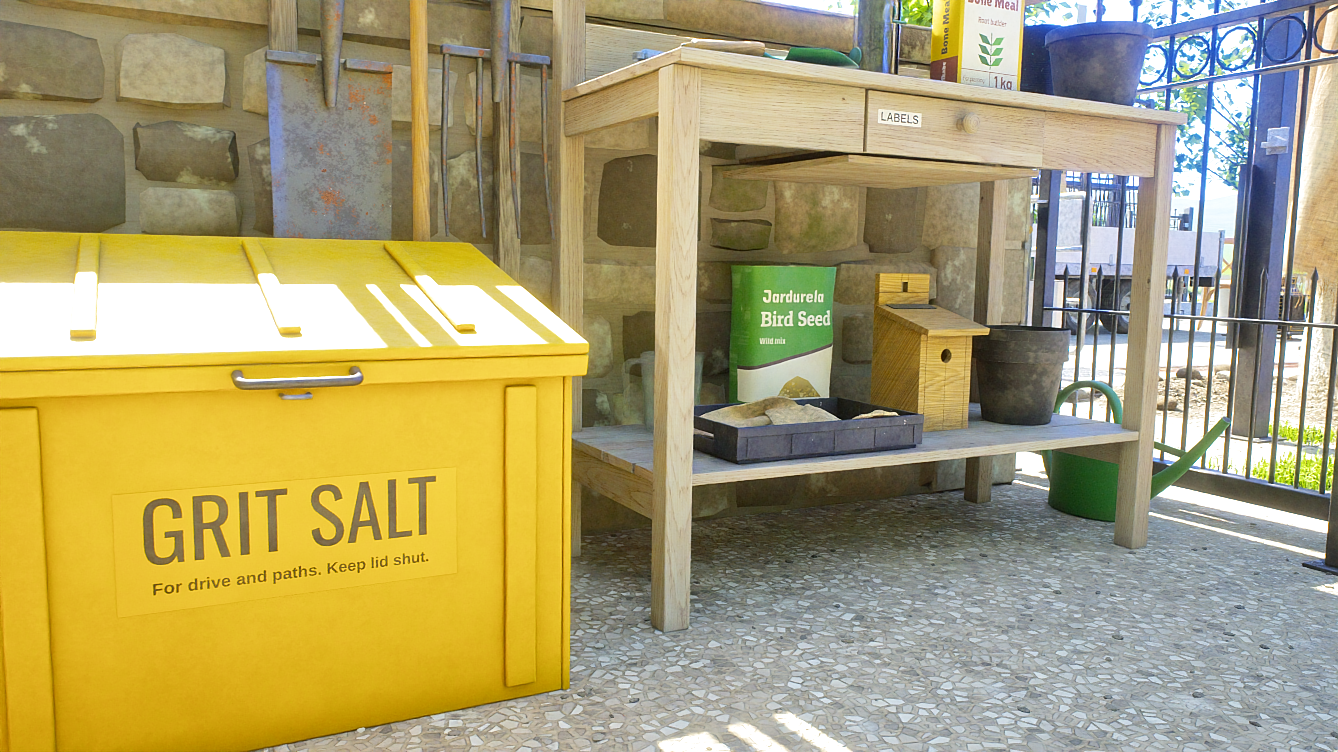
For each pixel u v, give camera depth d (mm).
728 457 1589
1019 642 1493
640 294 2024
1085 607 1653
